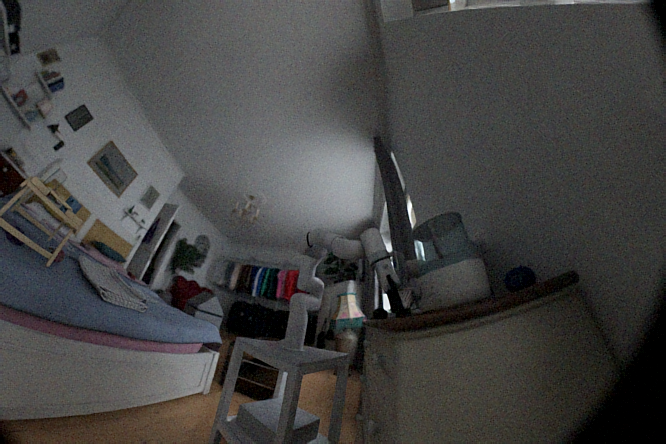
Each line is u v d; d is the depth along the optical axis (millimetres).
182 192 3700
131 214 1982
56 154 986
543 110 137
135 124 2164
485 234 351
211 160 2760
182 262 2904
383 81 1478
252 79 1770
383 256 474
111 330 314
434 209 789
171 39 1463
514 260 209
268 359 419
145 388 284
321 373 1291
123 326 369
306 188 2811
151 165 2465
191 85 1889
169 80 1854
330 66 1549
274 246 4741
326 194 2831
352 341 1534
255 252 4882
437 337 136
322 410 534
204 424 267
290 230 3875
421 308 260
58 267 297
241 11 1254
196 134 2433
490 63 253
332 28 1282
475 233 408
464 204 498
